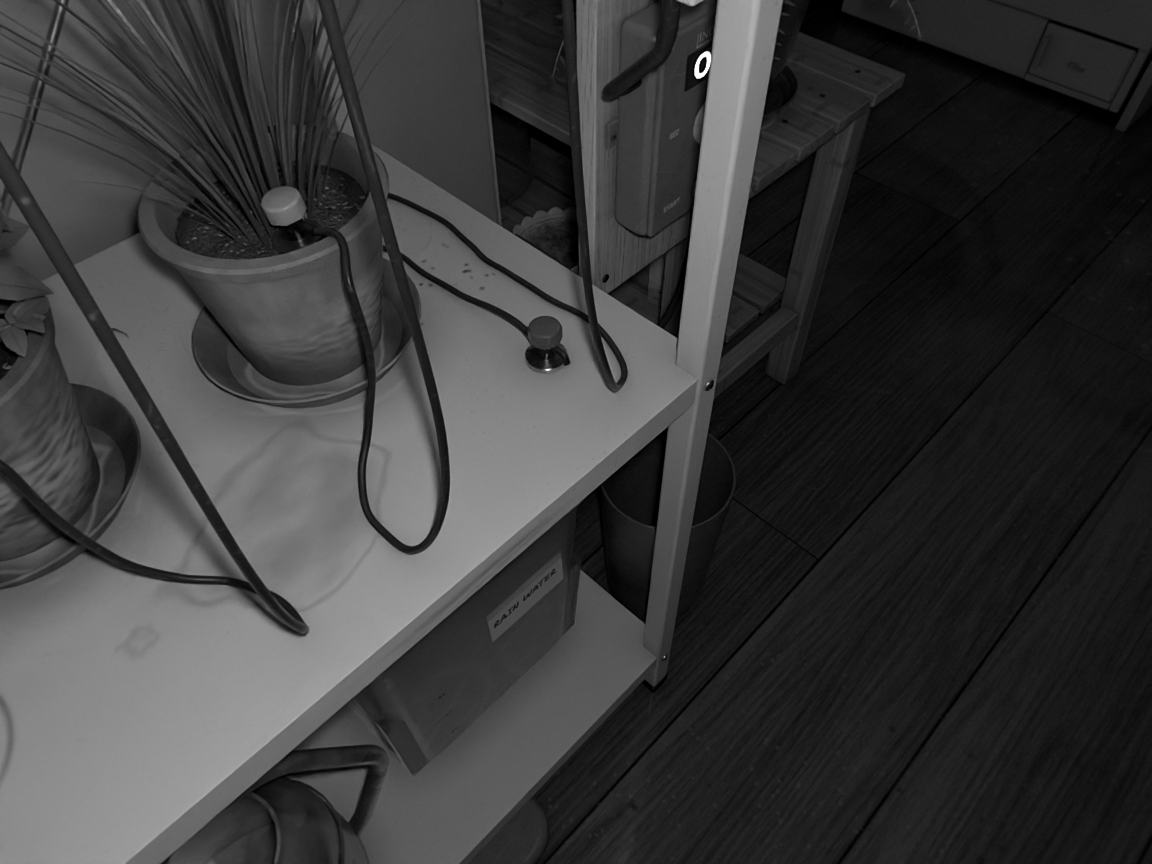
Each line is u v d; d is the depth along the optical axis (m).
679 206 0.580
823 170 0.956
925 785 0.870
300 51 0.690
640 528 0.821
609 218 0.589
